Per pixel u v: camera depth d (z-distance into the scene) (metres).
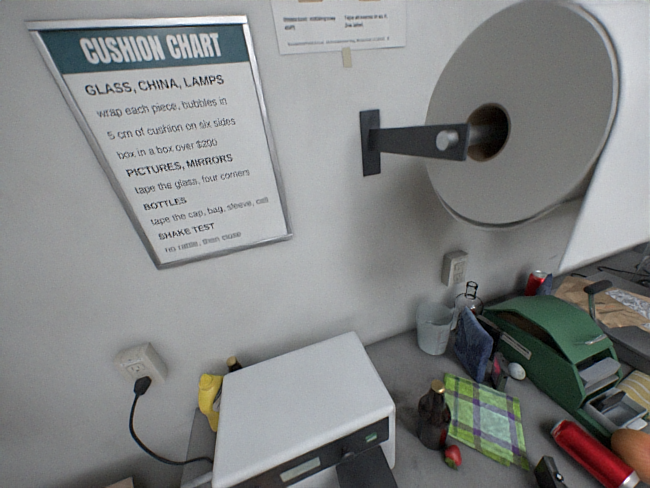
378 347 0.871
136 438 0.549
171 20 0.388
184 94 0.434
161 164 0.466
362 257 0.715
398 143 0.465
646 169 0.270
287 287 0.677
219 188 0.515
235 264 0.602
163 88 0.422
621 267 1.095
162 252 0.533
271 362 0.560
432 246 0.785
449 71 0.382
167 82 0.420
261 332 0.714
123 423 0.696
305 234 0.627
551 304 0.695
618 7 0.233
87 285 0.518
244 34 0.423
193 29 0.403
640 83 0.221
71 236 0.473
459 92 0.374
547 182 0.289
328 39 0.469
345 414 0.441
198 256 0.557
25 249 0.459
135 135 0.436
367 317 0.828
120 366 0.580
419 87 0.562
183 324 0.626
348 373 0.512
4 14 0.342
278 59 0.459
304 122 0.518
